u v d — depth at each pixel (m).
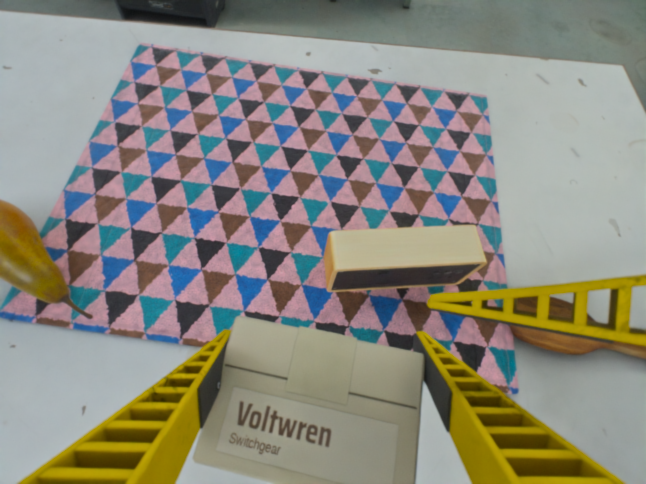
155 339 0.353
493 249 0.422
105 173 0.432
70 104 0.480
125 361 0.347
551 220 0.450
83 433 0.319
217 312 0.369
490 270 0.410
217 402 0.136
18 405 0.325
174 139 0.461
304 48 0.559
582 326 0.092
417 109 0.513
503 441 0.095
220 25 1.722
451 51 0.580
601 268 0.425
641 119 0.540
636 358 0.381
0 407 0.323
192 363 0.131
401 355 0.141
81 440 0.091
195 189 0.431
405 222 0.430
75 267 0.379
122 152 0.447
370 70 0.547
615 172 0.491
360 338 0.367
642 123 0.537
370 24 1.801
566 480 0.079
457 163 0.475
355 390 0.136
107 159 0.441
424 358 0.141
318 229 0.418
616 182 0.484
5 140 0.448
